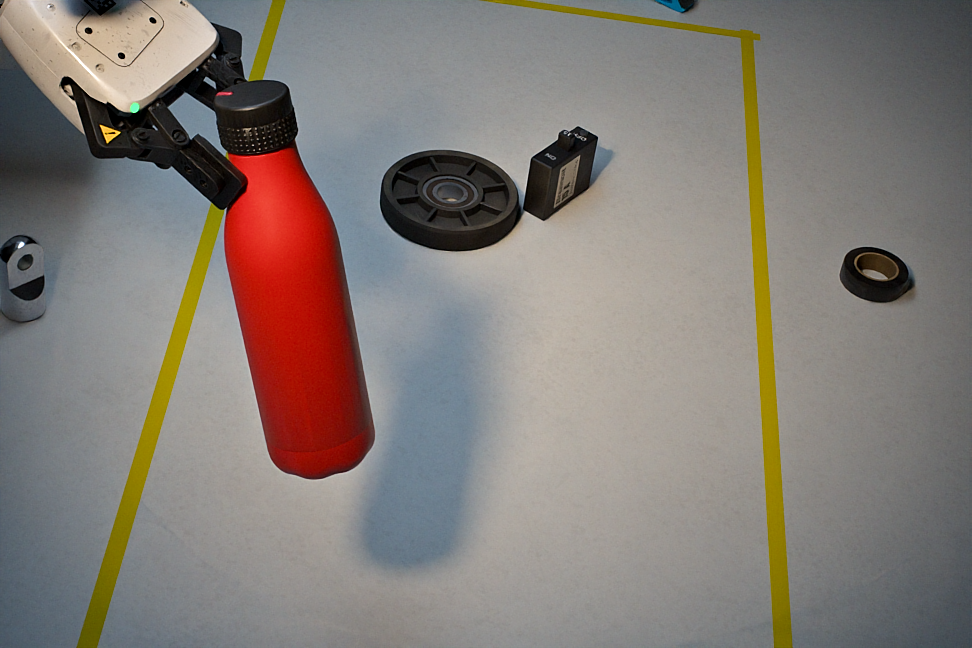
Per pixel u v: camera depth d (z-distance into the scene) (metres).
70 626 1.291
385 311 1.590
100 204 1.660
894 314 1.665
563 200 1.727
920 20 2.081
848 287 1.681
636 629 1.346
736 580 1.394
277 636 1.305
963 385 1.599
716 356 1.592
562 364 1.562
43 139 1.725
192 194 1.686
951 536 1.456
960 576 1.423
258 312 1.097
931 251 1.745
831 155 1.851
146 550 1.352
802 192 1.796
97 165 1.704
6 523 1.357
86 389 1.475
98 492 1.391
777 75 1.957
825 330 1.636
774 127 1.879
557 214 1.724
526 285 1.638
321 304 1.099
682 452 1.495
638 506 1.443
